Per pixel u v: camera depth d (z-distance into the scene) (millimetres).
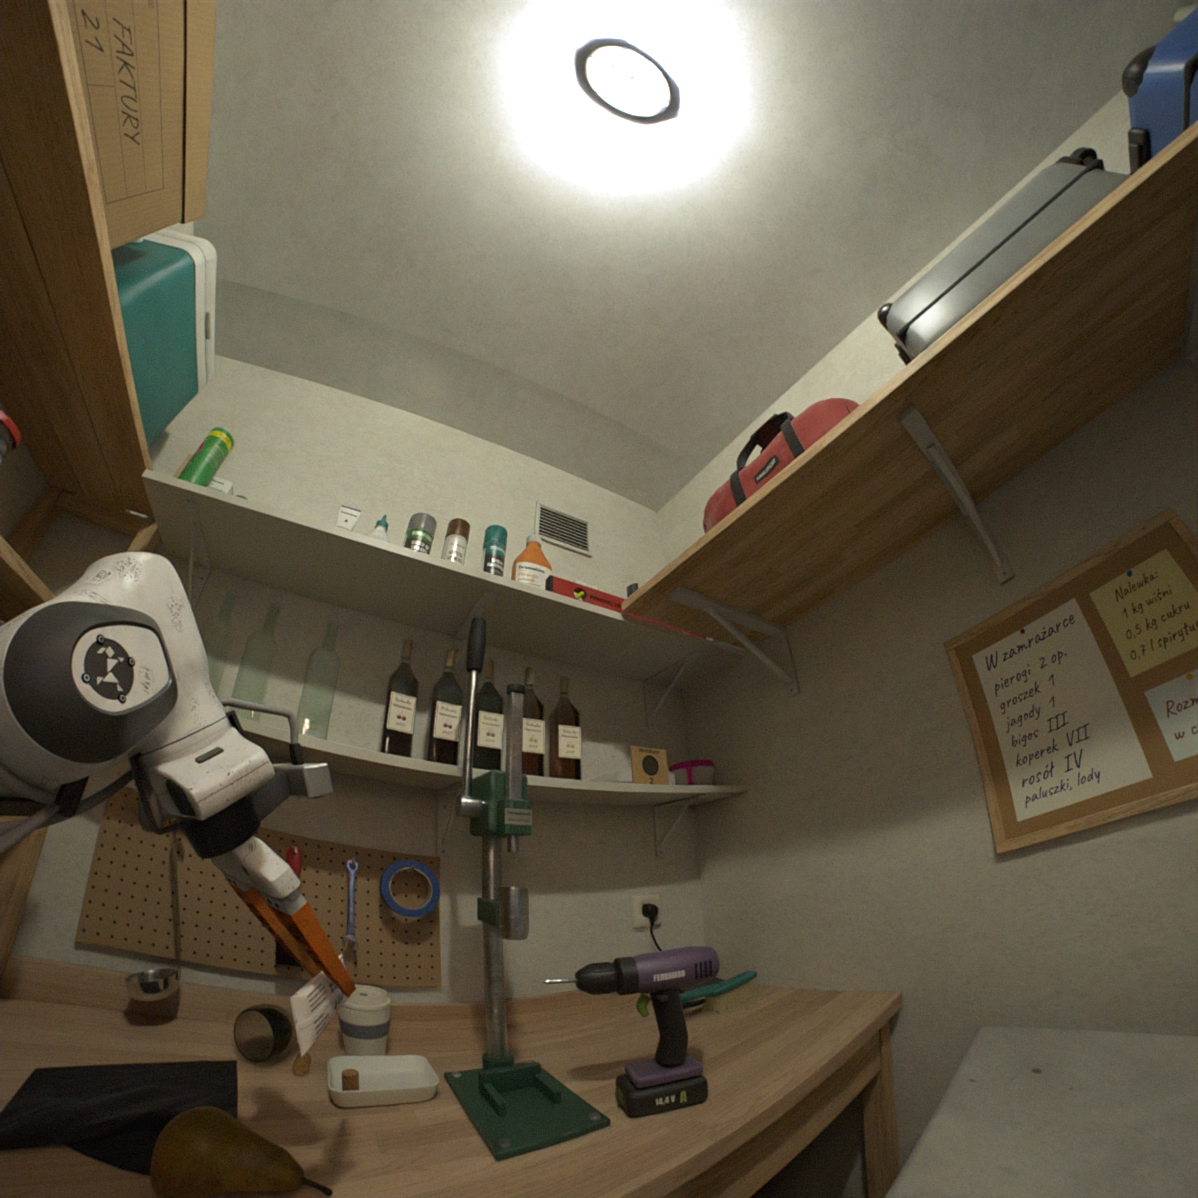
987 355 411
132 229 277
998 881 462
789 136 584
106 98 152
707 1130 272
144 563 190
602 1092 376
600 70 462
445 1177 198
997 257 352
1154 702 324
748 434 1383
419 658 959
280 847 593
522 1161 232
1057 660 483
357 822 716
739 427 1396
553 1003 690
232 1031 352
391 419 1230
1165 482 341
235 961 436
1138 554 375
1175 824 261
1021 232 314
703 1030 564
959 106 428
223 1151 136
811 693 968
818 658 977
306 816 663
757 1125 277
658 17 393
